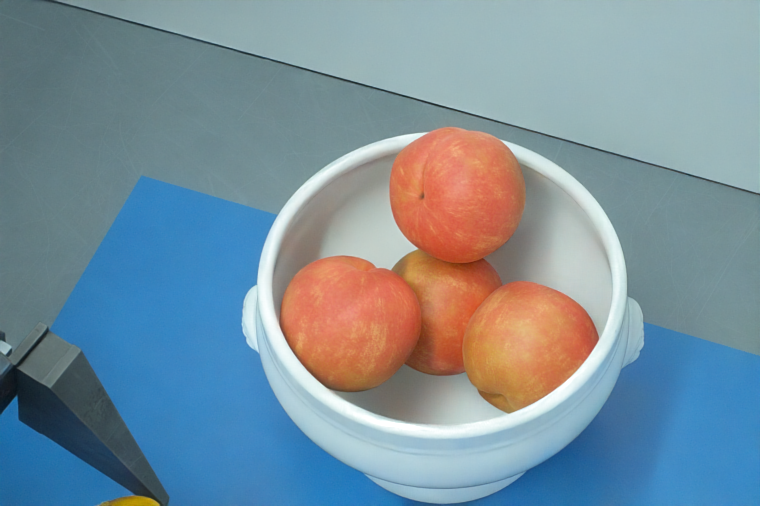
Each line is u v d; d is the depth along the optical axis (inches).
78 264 39.25
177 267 39.27
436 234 31.92
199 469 35.99
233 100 42.66
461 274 33.41
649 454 36.76
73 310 38.38
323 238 35.24
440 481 31.06
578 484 36.21
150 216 40.17
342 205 35.17
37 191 40.54
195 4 42.51
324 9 40.85
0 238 39.61
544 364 31.31
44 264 39.20
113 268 39.16
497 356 31.45
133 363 37.57
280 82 43.12
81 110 42.22
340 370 30.99
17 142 41.48
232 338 38.11
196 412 36.86
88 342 37.86
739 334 38.91
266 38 42.81
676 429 37.19
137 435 36.43
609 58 38.79
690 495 36.18
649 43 37.81
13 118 41.96
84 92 42.61
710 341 38.69
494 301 32.15
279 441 36.51
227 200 40.58
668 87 39.00
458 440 29.86
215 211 40.35
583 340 31.82
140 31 44.03
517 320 31.46
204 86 42.91
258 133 42.01
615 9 37.16
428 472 30.75
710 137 40.17
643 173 41.79
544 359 31.30
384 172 34.91
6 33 43.78
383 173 34.95
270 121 42.28
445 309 33.20
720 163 40.97
